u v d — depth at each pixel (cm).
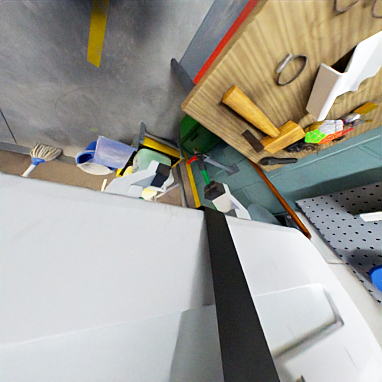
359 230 34.8
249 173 67.6
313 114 26.0
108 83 71.0
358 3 14.7
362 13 15.6
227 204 9.3
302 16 15.1
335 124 29.2
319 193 44.6
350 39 17.7
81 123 91.0
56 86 69.0
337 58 19.7
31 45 54.5
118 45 58.1
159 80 73.2
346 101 27.7
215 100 23.2
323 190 44.1
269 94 23.7
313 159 48.6
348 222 36.6
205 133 73.0
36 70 62.0
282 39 16.7
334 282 6.5
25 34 51.6
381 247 31.6
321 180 45.2
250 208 35.8
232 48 16.9
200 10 52.2
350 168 40.7
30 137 95.6
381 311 30.5
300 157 50.1
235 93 20.7
